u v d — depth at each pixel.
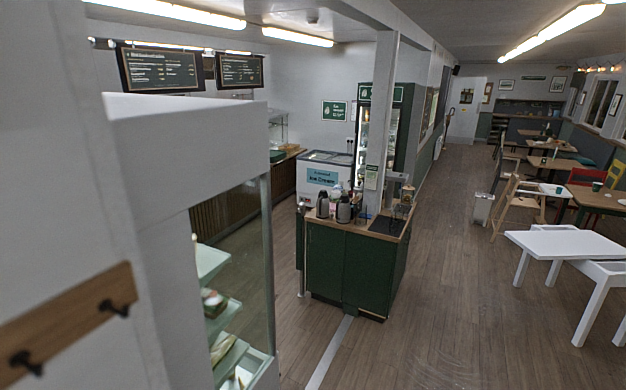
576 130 7.265
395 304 2.900
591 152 6.138
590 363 2.323
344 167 4.317
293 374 2.217
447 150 8.826
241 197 4.233
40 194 0.467
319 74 4.753
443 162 7.614
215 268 1.160
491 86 9.514
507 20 2.548
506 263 3.549
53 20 0.443
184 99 1.248
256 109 1.139
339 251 2.585
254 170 1.197
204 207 3.642
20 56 0.418
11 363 0.454
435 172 6.829
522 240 2.564
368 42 4.272
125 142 0.718
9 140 0.424
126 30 2.939
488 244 3.944
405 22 2.382
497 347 2.452
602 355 2.391
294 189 5.629
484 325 2.667
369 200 2.633
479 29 3.065
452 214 4.782
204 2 1.998
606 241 2.561
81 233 0.530
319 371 2.239
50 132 0.464
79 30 0.473
